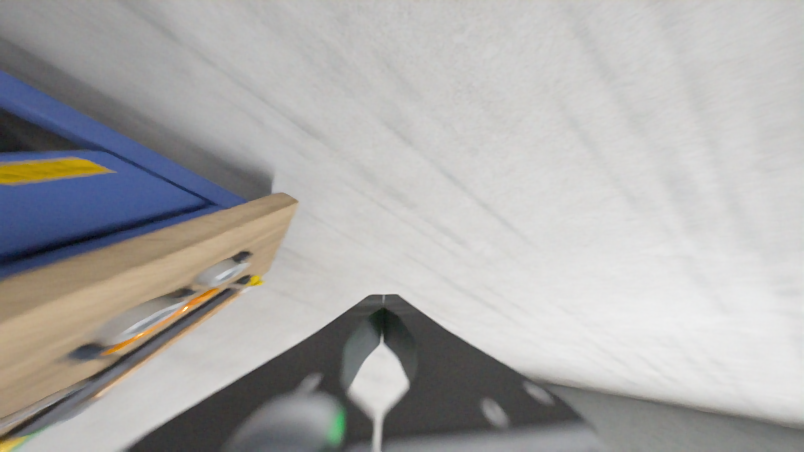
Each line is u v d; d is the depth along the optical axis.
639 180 0.218
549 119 0.196
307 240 0.553
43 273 0.130
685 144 0.184
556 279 0.402
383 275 0.613
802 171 0.179
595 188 0.238
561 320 0.545
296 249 0.625
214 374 0.506
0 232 0.143
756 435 0.816
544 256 0.356
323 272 0.735
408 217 0.366
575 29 0.148
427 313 0.809
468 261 0.431
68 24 0.243
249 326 0.611
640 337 0.507
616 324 0.485
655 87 0.161
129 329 0.194
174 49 0.234
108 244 0.181
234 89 0.255
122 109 0.334
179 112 0.308
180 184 0.251
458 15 0.157
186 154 0.386
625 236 0.280
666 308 0.385
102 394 0.338
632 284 0.356
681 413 0.968
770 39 0.131
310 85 0.227
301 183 0.367
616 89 0.168
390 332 0.079
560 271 0.378
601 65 0.159
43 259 0.154
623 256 0.310
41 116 0.209
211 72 0.245
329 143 0.283
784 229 0.220
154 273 0.180
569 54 0.159
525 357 0.973
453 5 0.154
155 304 0.216
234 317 0.603
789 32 0.128
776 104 0.152
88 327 0.174
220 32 0.208
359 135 0.261
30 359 0.152
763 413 0.731
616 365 0.724
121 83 0.292
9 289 0.119
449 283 0.540
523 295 0.488
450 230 0.365
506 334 0.764
